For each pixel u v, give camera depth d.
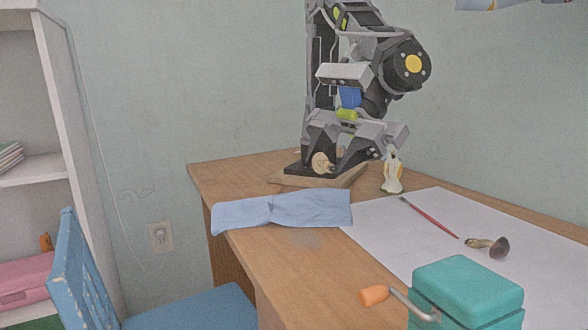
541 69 0.619
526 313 0.391
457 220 0.627
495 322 0.265
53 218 1.026
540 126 0.637
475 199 0.714
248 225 0.661
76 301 0.472
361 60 0.582
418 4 0.853
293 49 1.215
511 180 0.706
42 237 0.980
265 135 1.248
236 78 1.162
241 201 0.739
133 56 1.030
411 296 0.311
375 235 0.593
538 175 0.654
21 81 0.922
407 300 0.300
